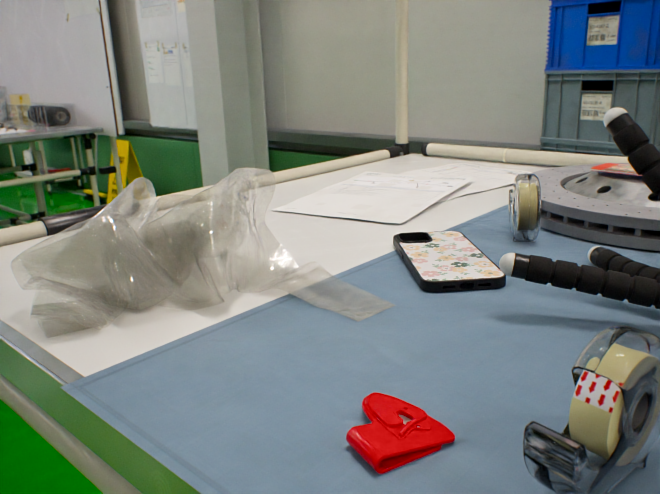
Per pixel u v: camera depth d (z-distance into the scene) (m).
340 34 3.648
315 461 0.320
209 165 4.017
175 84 4.639
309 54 3.859
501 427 0.343
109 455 0.381
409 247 0.642
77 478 1.784
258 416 0.363
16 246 0.746
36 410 0.516
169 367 0.427
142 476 0.353
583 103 1.993
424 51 3.281
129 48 5.285
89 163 2.803
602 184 0.748
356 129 3.743
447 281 0.540
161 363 0.433
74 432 0.416
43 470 1.826
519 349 0.433
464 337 0.455
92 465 0.445
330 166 1.181
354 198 0.908
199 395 0.389
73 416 0.410
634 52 1.833
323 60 3.791
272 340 0.462
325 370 0.414
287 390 0.391
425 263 0.590
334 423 0.353
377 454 0.306
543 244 0.672
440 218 0.802
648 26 1.781
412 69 3.361
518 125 3.018
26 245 0.748
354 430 0.326
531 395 0.374
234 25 3.901
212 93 3.808
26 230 0.773
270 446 0.334
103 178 5.962
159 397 0.388
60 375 0.421
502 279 0.546
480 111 3.141
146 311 0.529
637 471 0.303
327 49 3.746
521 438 0.332
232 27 3.892
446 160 1.259
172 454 0.330
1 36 3.333
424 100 3.357
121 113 5.329
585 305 0.505
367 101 3.631
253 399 0.381
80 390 0.400
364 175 1.081
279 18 3.962
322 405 0.372
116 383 0.407
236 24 3.911
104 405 0.381
